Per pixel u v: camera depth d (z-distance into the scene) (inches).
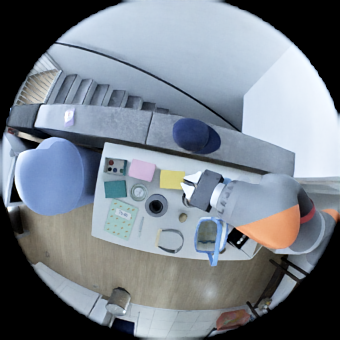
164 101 100.58
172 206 31.12
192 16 29.77
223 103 85.71
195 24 33.35
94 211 30.31
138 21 33.70
